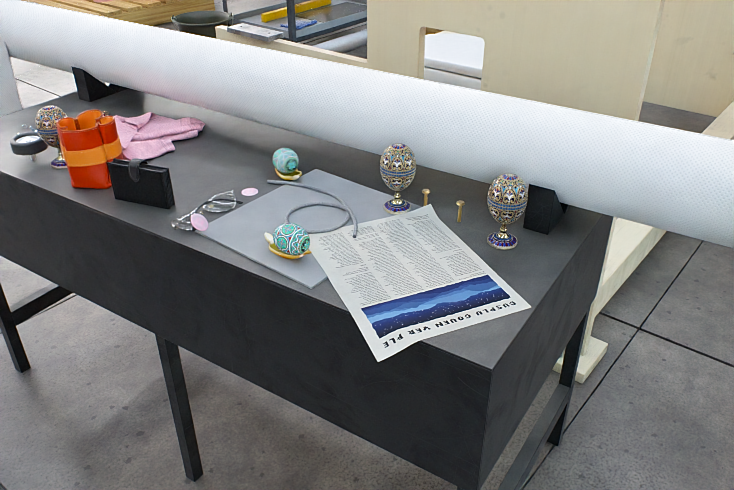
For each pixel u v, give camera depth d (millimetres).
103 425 1473
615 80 1291
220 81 1246
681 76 2966
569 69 1340
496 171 1008
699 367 1625
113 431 1459
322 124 1154
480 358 767
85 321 1785
